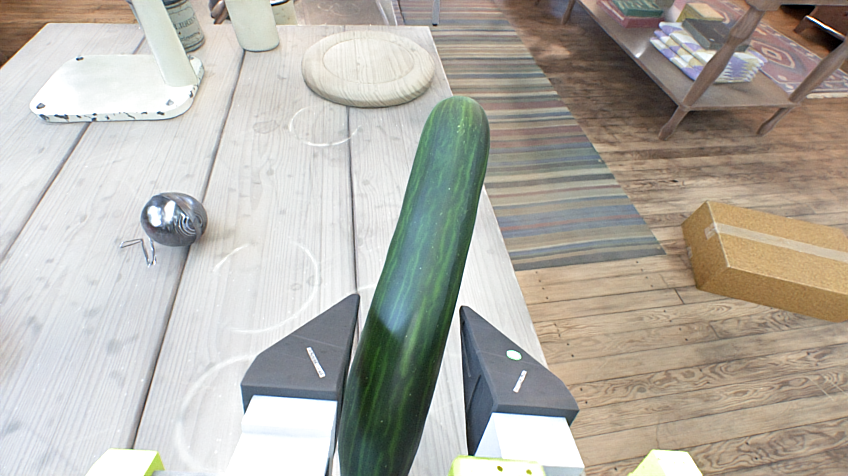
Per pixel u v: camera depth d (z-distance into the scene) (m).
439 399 0.272
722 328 1.197
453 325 0.308
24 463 0.230
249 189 0.385
